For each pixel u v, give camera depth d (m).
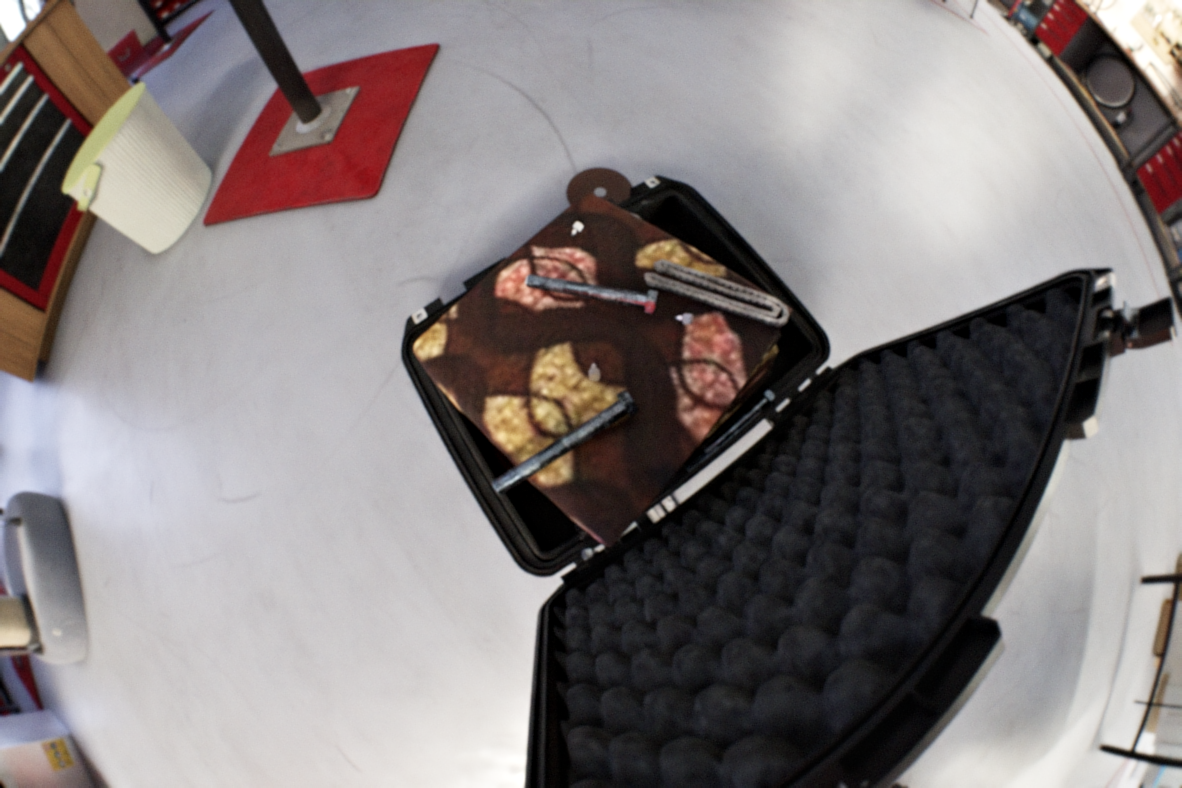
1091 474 0.532
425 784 0.379
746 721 0.130
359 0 1.071
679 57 0.884
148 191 0.547
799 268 0.683
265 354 0.610
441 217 0.702
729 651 0.171
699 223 0.617
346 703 0.423
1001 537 0.100
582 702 0.198
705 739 0.128
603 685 0.217
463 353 0.422
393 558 0.515
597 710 0.193
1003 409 0.162
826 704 0.109
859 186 0.762
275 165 0.749
